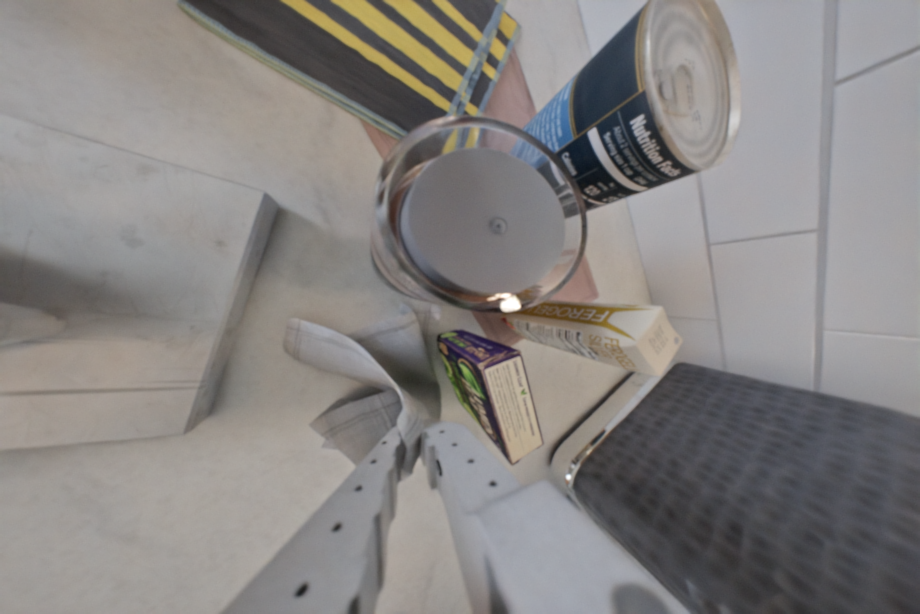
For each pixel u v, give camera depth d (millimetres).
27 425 81
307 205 126
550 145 108
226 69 108
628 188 109
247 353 120
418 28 139
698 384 236
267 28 111
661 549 144
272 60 113
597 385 265
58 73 88
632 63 73
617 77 78
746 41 150
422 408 100
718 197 200
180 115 103
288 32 114
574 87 93
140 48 96
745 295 223
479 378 107
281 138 119
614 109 82
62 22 87
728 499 151
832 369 205
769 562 123
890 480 134
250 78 112
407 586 176
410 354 150
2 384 78
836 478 142
